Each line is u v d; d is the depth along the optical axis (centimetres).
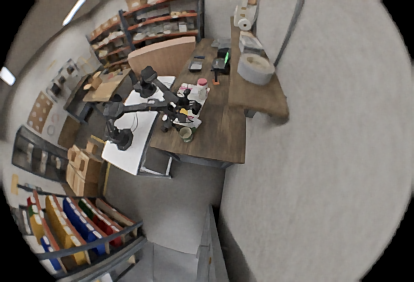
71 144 141.9
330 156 12.0
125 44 184.2
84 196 71.7
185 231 110.0
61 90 78.9
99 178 118.8
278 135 36.1
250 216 39.7
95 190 103.4
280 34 29.8
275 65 36.9
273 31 35.3
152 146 73.5
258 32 57.1
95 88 113.5
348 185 5.6
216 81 99.2
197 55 126.5
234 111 87.6
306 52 18.1
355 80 5.1
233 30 58.1
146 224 108.3
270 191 32.3
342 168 8.2
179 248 93.8
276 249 14.0
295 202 18.2
